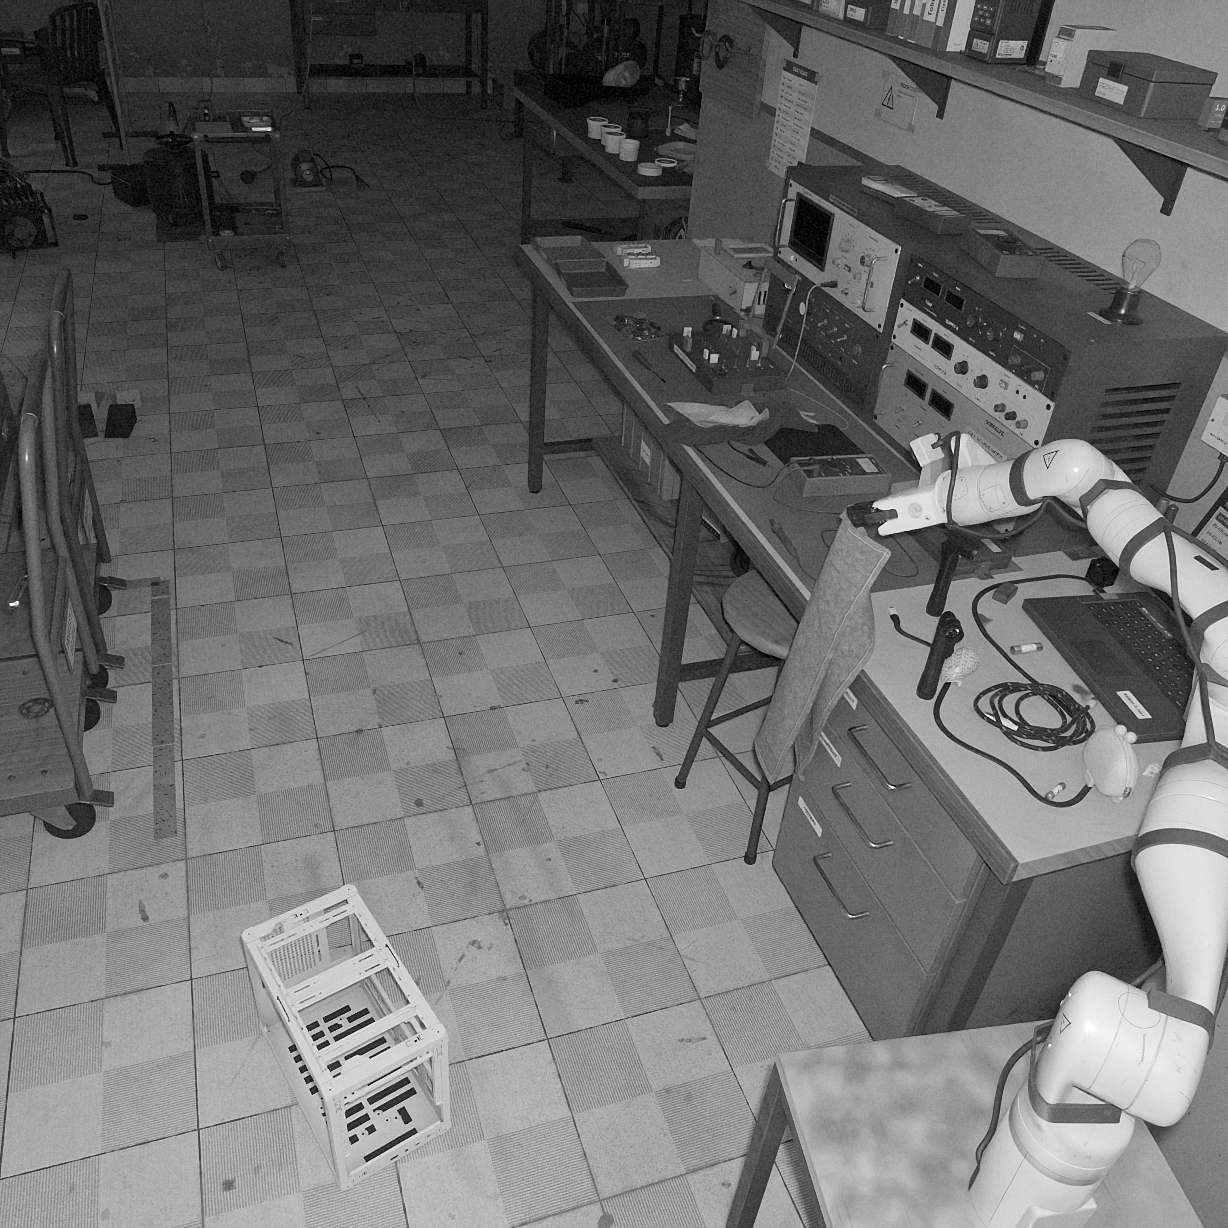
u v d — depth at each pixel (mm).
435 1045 1655
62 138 6160
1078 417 1775
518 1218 1720
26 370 4050
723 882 2308
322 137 7174
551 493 3583
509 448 3816
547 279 2915
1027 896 1566
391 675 2778
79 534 3193
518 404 4107
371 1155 1768
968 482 1364
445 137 7402
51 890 2163
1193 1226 1027
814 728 1745
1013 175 2219
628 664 2884
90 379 4026
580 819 2424
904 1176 1049
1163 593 1794
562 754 2589
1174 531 1134
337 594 3043
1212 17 1732
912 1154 1068
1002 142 2236
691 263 3110
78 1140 1766
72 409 2578
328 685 2729
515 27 8490
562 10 6425
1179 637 1725
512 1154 1803
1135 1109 827
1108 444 1836
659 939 2177
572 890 2262
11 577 2690
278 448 3699
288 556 3178
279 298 4805
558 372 4370
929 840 1556
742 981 2111
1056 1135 883
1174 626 1750
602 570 3237
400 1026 1863
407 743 2581
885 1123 1092
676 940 2178
